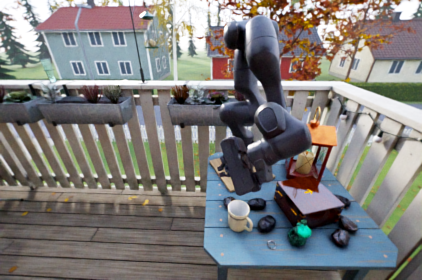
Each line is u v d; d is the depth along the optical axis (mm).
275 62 594
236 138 620
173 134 1515
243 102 856
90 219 1610
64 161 1708
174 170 1697
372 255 637
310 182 811
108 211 1684
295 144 497
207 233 712
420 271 707
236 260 625
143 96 1372
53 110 1236
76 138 1580
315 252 647
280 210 806
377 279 896
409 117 742
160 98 1373
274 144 525
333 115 1266
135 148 1600
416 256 741
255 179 583
